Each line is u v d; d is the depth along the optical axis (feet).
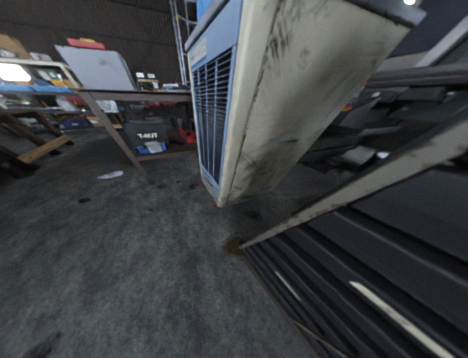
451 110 3.267
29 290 1.556
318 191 3.371
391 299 0.407
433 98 2.662
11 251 1.944
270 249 0.974
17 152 5.402
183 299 1.507
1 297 1.498
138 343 1.231
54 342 1.228
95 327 1.313
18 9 12.204
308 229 0.625
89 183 3.524
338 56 0.819
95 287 1.590
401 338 0.475
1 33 12.872
